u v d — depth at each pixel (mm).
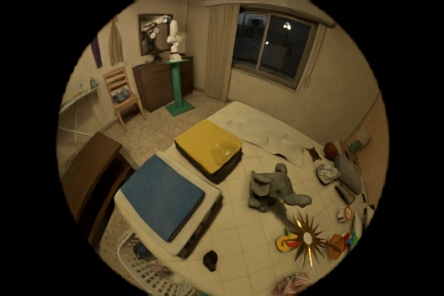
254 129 841
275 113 1885
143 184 336
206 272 253
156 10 846
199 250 317
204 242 344
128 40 915
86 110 901
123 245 394
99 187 666
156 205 300
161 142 1379
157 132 1492
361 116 861
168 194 333
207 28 1436
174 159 592
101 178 733
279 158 681
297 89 1377
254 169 609
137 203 286
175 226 268
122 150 780
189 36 1703
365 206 385
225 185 531
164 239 233
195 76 2362
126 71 1244
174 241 257
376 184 391
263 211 454
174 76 1475
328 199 485
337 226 350
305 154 735
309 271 211
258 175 388
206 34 1537
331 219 391
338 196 493
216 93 2198
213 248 330
